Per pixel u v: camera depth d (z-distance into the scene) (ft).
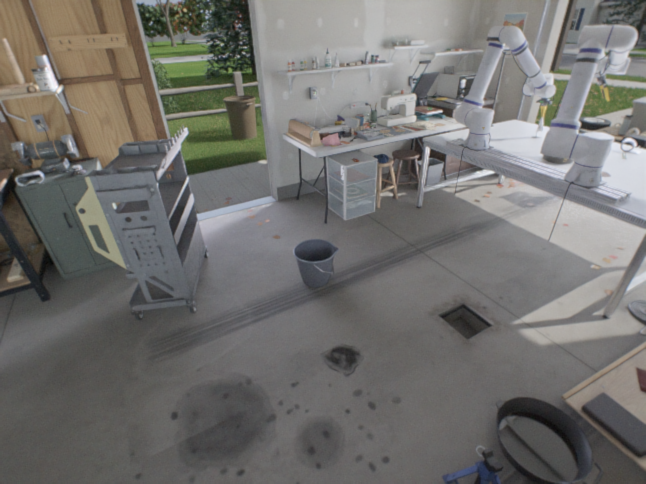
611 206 6.486
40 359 6.771
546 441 5.120
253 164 16.080
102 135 9.329
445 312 7.634
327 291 8.277
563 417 5.217
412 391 5.964
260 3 9.500
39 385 6.263
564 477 4.700
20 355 6.867
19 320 7.725
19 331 7.434
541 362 6.372
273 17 9.822
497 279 8.459
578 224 10.576
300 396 5.950
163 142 7.695
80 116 8.900
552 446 5.055
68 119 8.582
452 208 11.723
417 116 12.326
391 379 6.180
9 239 7.326
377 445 5.212
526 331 7.020
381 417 5.586
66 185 7.973
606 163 8.374
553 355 6.494
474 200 12.193
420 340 6.917
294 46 10.471
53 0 7.683
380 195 12.776
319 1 10.229
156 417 5.691
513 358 6.471
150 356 6.773
